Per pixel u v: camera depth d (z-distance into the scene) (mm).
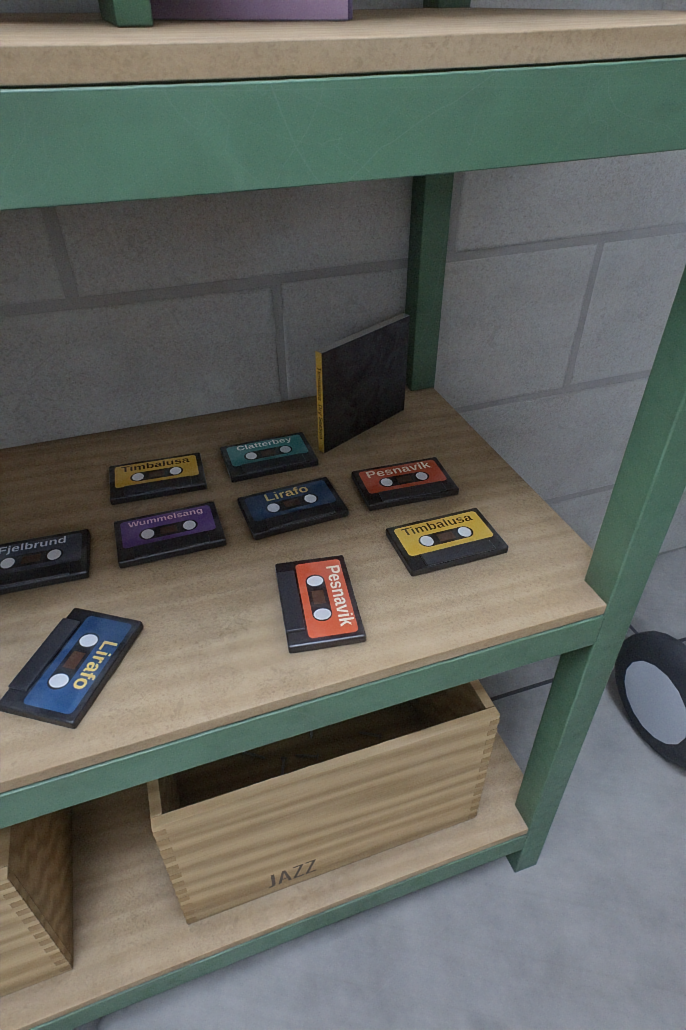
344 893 751
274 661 514
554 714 684
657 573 1329
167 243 696
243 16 397
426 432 783
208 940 716
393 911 844
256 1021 758
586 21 325
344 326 820
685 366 426
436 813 772
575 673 629
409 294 808
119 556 600
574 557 606
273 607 560
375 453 748
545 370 971
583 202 830
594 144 308
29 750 456
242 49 244
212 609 559
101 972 695
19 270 666
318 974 792
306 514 642
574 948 812
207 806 607
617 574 536
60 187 248
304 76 255
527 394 990
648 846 906
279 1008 767
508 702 1089
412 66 265
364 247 769
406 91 268
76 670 498
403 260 796
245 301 760
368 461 735
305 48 250
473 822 813
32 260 665
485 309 874
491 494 684
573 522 1212
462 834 801
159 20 411
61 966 685
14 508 673
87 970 697
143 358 760
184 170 258
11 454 753
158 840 606
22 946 635
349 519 654
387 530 626
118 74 236
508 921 835
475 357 915
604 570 552
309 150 269
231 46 242
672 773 990
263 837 668
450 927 830
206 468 727
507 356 933
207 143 256
